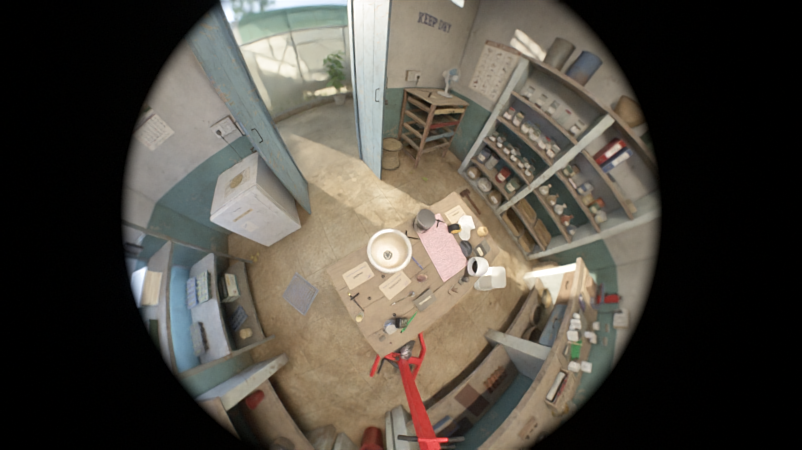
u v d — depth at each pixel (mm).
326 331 1014
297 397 581
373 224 1599
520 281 1358
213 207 613
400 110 1605
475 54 993
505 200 1795
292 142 2238
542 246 1200
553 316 581
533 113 906
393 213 1685
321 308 1119
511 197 1507
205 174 654
